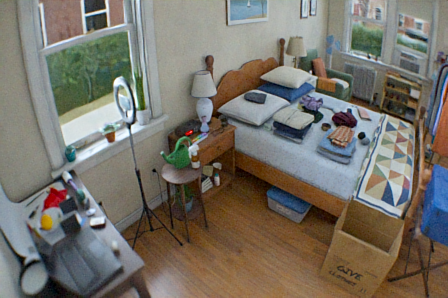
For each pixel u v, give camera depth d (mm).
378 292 1416
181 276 1705
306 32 3752
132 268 936
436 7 2717
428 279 1358
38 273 711
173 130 2167
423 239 1704
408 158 1678
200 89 2057
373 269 1296
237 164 2434
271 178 2193
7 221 904
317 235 1966
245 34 2593
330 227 2022
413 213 1329
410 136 1974
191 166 1855
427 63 3324
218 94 2433
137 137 1915
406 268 1400
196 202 2069
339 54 4510
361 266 1359
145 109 1910
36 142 1282
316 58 3942
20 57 1052
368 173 1601
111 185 1852
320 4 3942
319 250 1835
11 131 1120
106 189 1823
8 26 925
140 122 1890
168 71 1984
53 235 1032
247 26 2578
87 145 1678
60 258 900
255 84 2878
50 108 1377
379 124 2238
